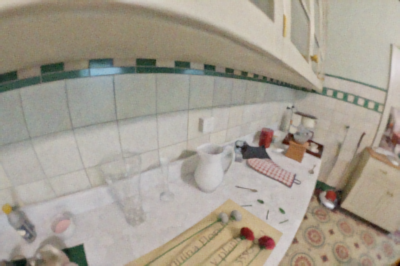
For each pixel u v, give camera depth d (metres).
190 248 0.349
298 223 0.404
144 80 0.454
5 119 0.189
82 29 0.105
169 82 0.517
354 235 0.786
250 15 0.169
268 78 1.016
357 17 0.738
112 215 0.423
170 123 0.581
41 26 0.065
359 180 0.962
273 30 0.223
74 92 0.322
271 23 0.212
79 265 0.221
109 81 0.381
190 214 0.475
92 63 0.329
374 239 0.593
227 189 0.607
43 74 0.245
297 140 0.825
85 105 0.355
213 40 0.190
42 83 0.250
